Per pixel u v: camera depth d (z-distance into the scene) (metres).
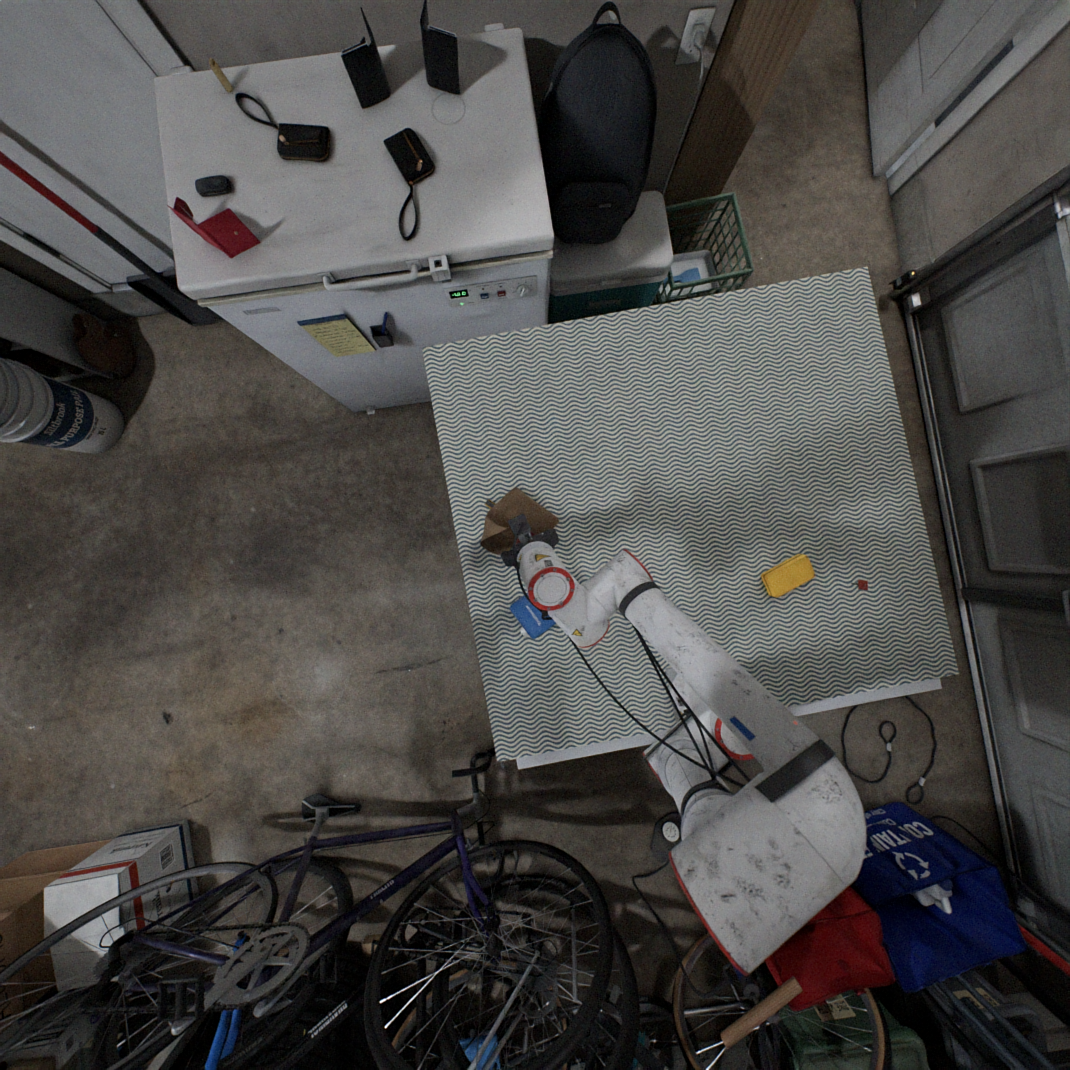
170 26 0.897
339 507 1.741
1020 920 1.621
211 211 0.893
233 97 0.903
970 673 1.718
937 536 1.740
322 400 1.758
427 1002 1.537
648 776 1.700
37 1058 1.447
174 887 1.588
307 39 0.952
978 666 1.706
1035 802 1.574
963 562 1.717
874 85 1.759
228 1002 0.904
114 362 1.675
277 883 1.682
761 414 1.045
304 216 0.893
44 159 1.123
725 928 0.395
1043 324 1.345
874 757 1.704
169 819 1.691
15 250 1.387
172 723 1.706
